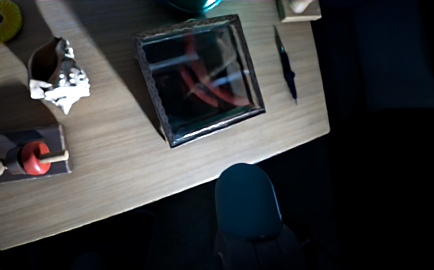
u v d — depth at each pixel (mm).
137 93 321
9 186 259
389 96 1561
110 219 832
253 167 93
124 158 320
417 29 1204
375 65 1600
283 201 1517
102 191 310
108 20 296
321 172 1643
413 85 1353
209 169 374
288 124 432
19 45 252
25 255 919
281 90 420
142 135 328
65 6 271
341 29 1632
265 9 394
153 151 336
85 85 255
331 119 1643
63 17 272
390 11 1338
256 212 77
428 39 1130
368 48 1611
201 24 246
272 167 1455
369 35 1565
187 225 1254
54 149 266
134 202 330
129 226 864
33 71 234
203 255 1308
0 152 238
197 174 367
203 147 367
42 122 273
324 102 467
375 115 1468
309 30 438
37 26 259
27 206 269
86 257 748
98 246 817
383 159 1130
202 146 366
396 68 1440
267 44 401
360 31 1628
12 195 261
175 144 245
